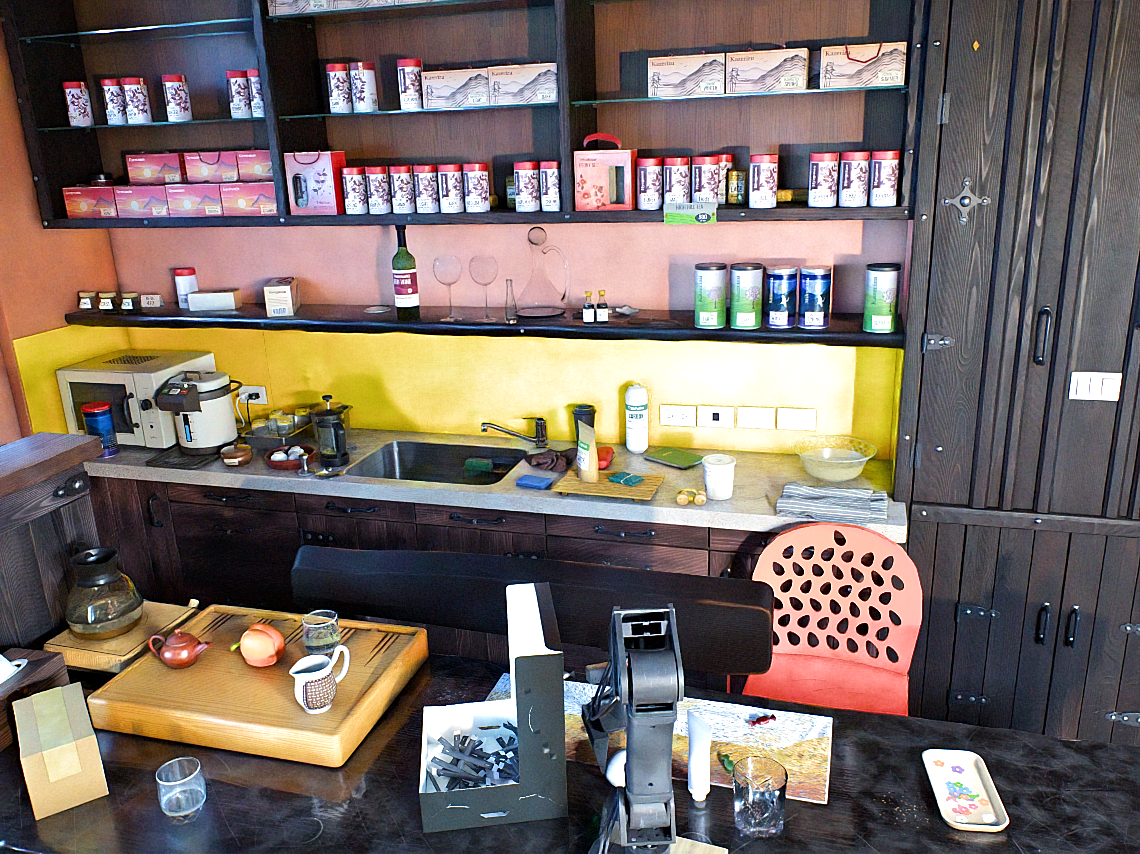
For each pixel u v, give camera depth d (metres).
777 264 2.874
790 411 2.986
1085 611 2.565
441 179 2.795
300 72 2.990
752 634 1.865
